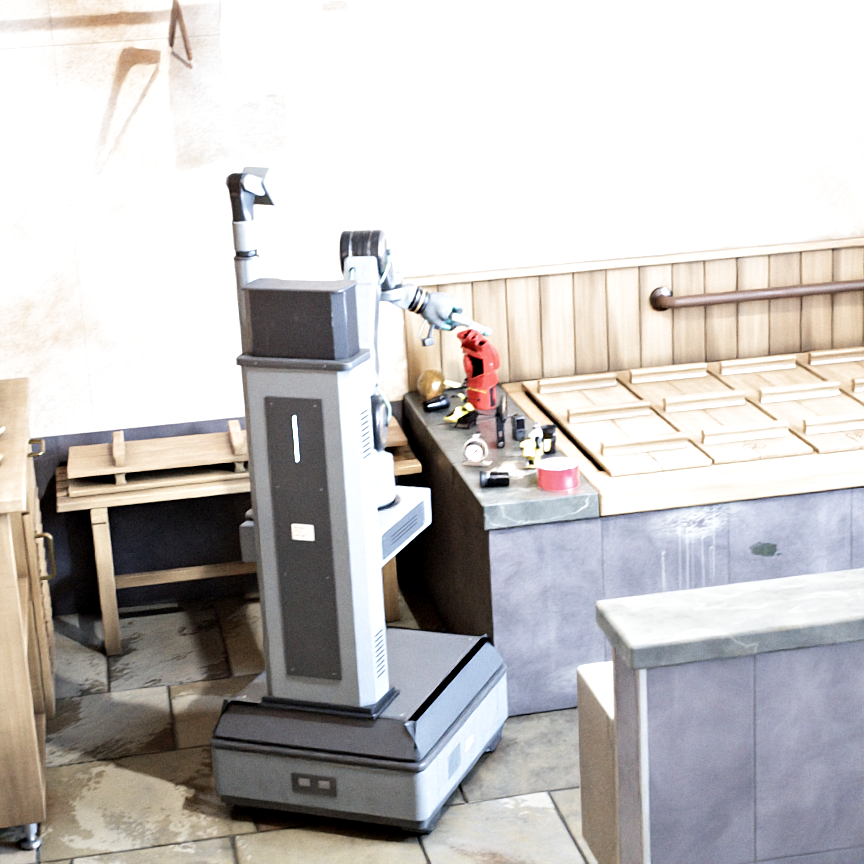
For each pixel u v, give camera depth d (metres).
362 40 4.862
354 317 3.626
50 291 4.879
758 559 4.371
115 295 4.914
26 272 4.853
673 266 5.183
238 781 3.900
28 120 4.752
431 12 4.877
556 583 4.287
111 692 4.606
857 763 2.465
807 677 2.415
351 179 4.954
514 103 4.985
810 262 5.259
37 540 4.259
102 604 4.781
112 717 4.466
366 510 3.697
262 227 4.942
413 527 3.969
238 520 5.147
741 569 4.370
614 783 2.798
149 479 4.793
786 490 4.324
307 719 3.833
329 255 4.997
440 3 4.876
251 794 3.898
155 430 5.033
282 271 4.984
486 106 4.972
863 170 5.229
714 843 2.455
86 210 4.841
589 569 4.294
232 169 4.886
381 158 4.955
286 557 3.745
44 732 4.192
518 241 5.089
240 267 3.757
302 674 3.811
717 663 2.384
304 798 3.853
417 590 5.162
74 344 4.928
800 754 2.444
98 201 4.841
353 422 3.628
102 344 4.942
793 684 2.414
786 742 2.435
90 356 4.945
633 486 4.261
